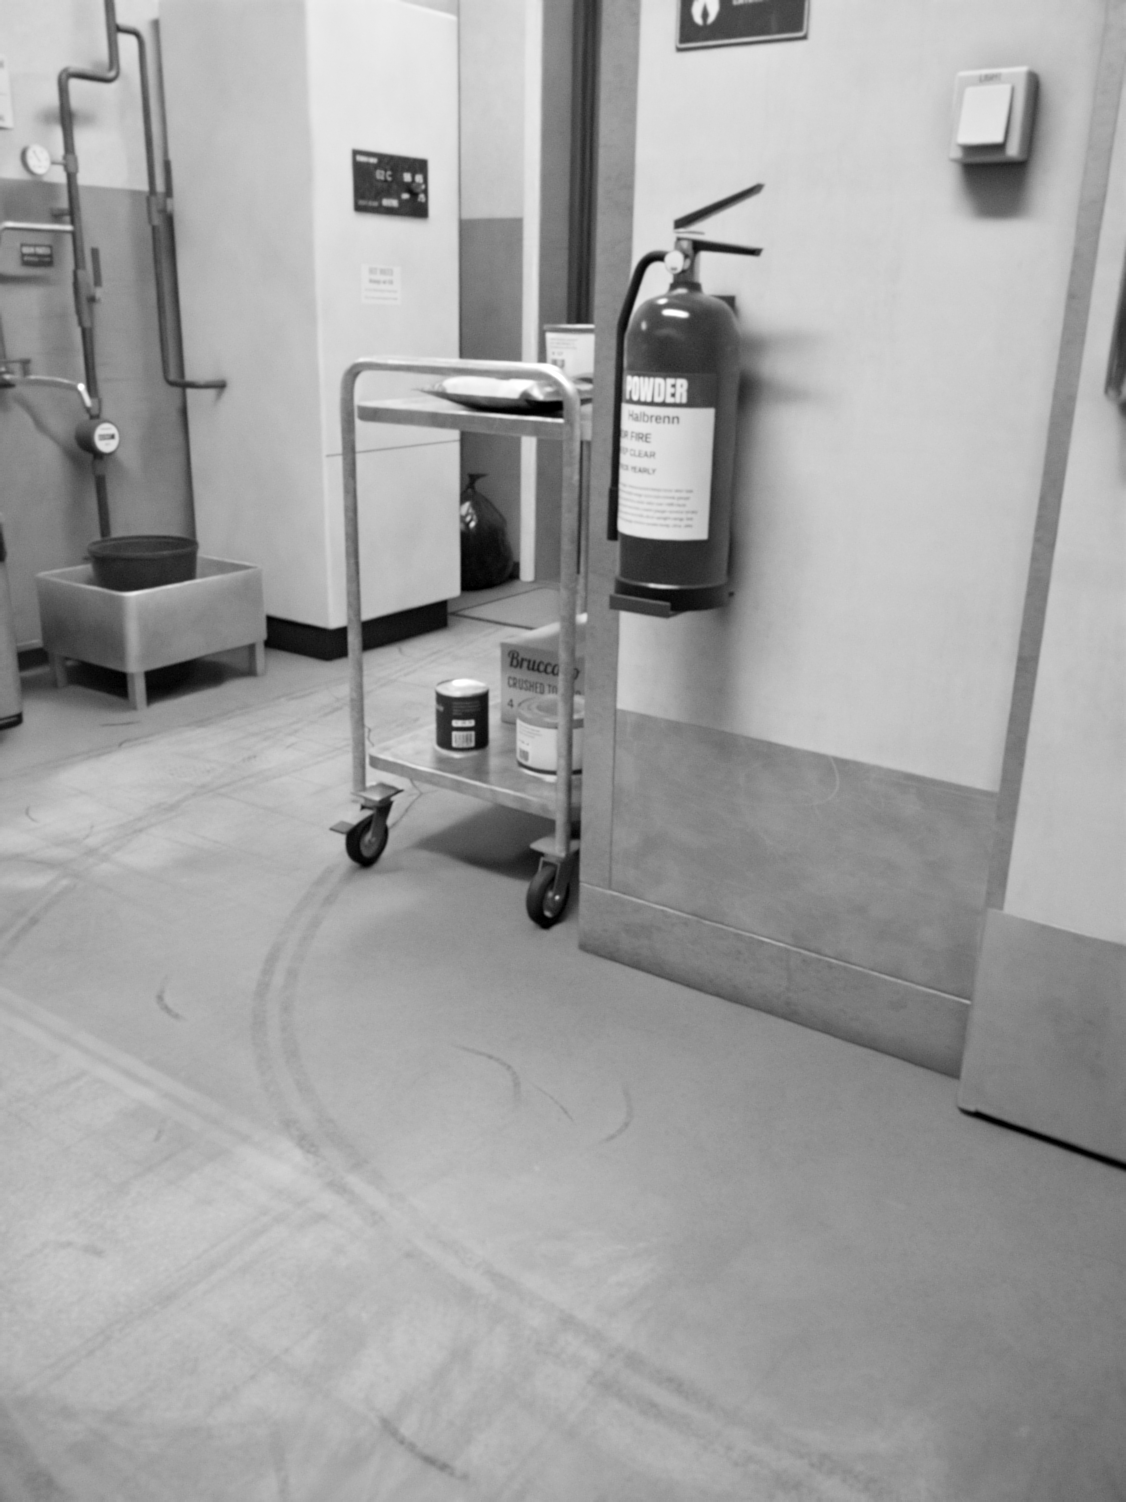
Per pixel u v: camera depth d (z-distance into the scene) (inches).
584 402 84.79
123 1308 54.29
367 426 144.51
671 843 78.50
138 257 143.21
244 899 90.68
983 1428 49.37
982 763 66.28
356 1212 60.17
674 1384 51.04
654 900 80.33
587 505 112.29
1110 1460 48.15
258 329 140.93
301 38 127.82
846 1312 54.84
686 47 65.44
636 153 68.53
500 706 103.37
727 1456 47.94
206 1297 54.96
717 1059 72.79
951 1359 52.54
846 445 66.09
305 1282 55.89
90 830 101.63
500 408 84.57
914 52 59.59
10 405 134.45
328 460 140.71
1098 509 56.80
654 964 81.37
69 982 79.47
